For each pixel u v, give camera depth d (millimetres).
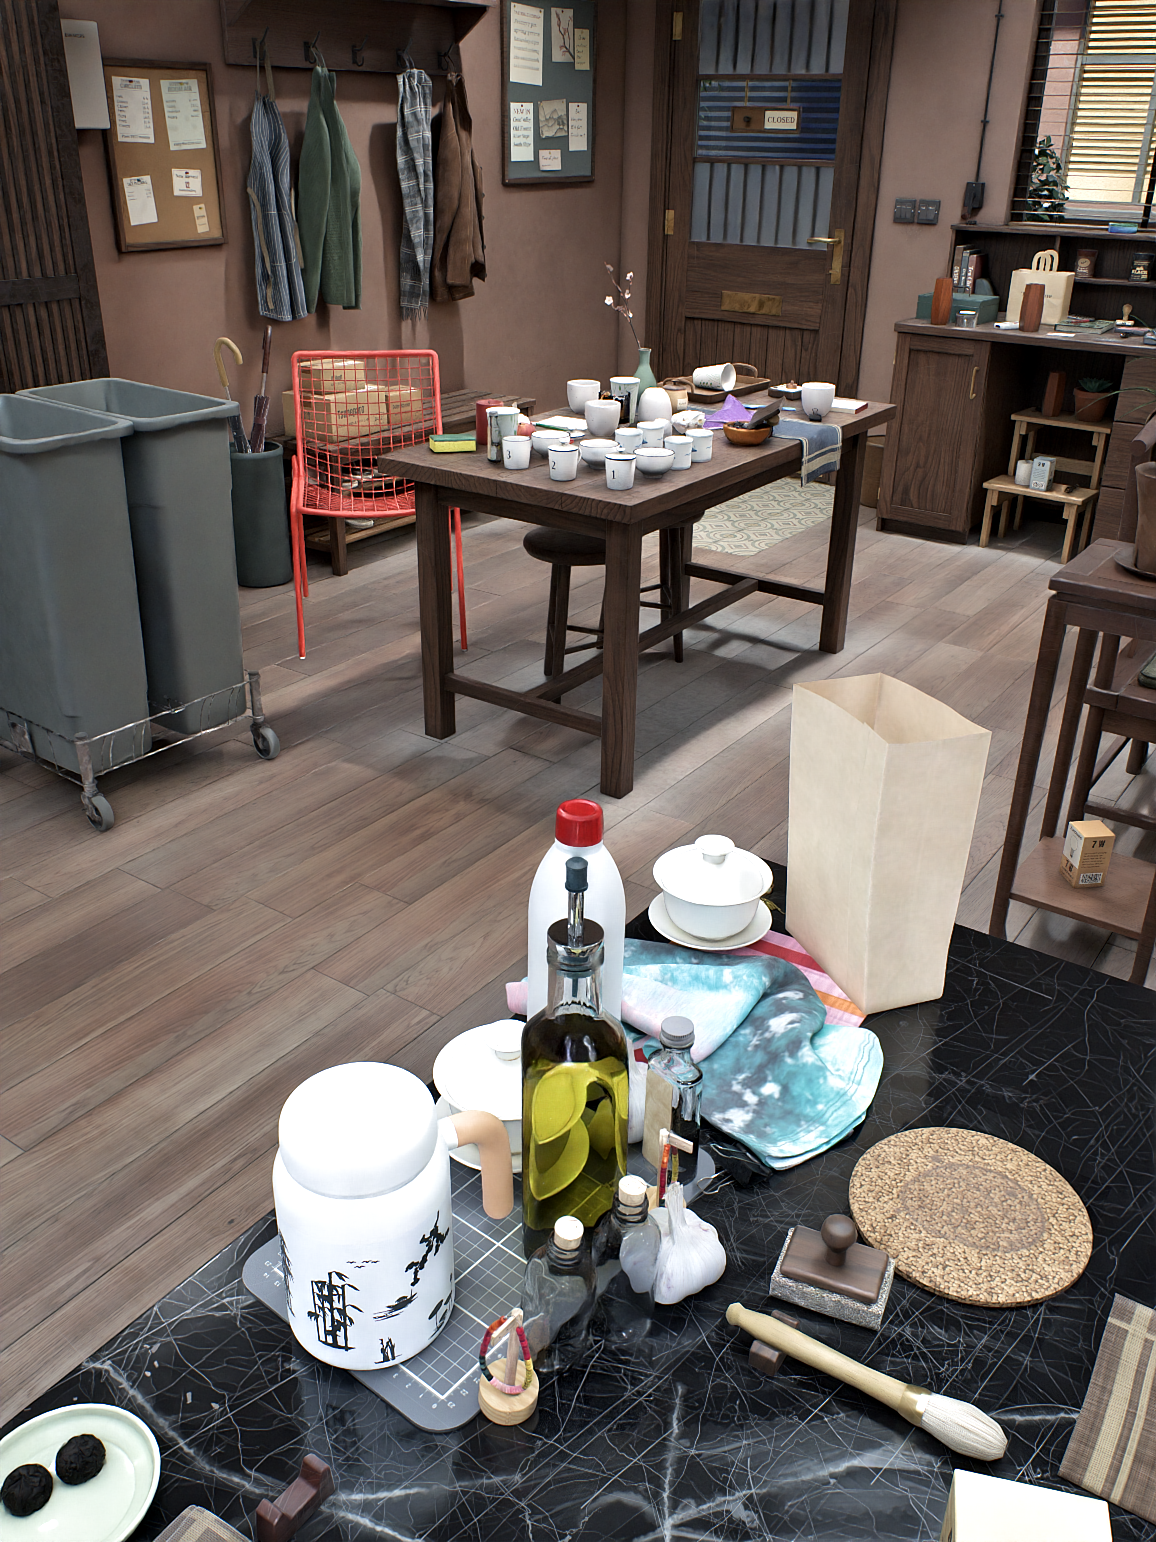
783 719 3605
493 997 2448
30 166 3097
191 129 4084
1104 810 2831
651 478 2967
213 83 4122
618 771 3133
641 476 2983
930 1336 757
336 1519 653
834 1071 947
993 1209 836
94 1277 1846
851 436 3750
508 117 5248
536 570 4757
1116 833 3052
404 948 2588
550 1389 722
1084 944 2636
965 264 5128
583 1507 661
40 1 3011
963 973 1082
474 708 3640
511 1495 666
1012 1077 965
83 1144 2083
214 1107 2165
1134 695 2706
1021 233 4962
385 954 2568
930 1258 799
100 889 2766
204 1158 2059
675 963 1073
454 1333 752
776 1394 721
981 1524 538
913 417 5019
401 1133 680
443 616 3315
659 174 5865
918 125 5183
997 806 3165
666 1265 752
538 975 920
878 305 5528
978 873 2883
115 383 3212
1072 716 2577
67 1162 2047
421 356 4164
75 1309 1796
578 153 5667
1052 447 5305
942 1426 687
